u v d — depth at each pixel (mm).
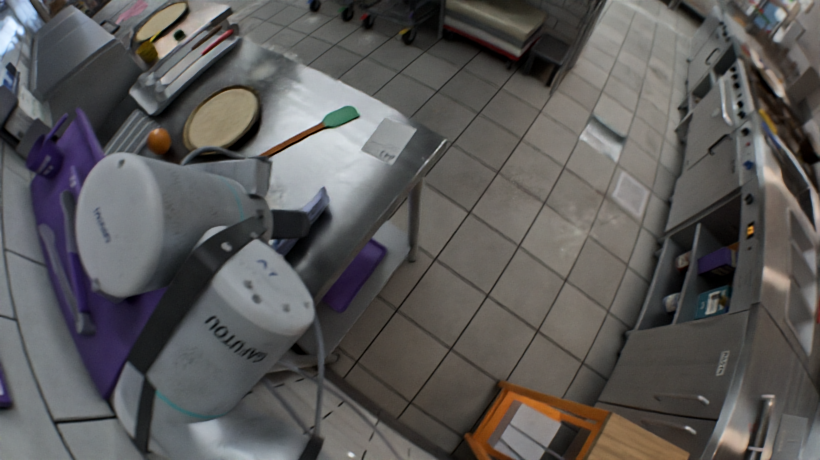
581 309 1414
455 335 1387
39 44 715
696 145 1370
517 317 1411
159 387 163
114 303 273
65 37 689
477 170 1666
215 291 160
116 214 143
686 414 598
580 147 1734
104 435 198
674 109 1917
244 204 272
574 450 992
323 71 1940
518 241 1534
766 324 495
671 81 2049
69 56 584
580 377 1303
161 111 716
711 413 506
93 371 243
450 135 1744
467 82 1893
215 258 164
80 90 594
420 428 1247
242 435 197
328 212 604
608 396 1051
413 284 1466
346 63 1962
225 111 686
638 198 1622
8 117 284
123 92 758
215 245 170
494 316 1413
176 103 728
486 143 1727
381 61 1963
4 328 145
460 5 1706
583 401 1262
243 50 791
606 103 1878
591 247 1521
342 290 1192
